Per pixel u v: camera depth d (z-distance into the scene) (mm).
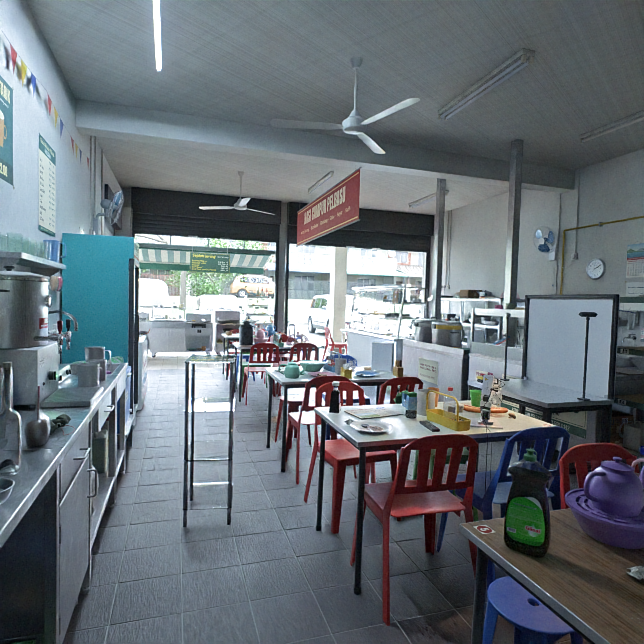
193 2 3077
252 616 2011
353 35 3408
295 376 3797
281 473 3682
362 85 4188
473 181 6297
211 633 1902
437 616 2043
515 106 4540
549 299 4030
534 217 7332
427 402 2560
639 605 1001
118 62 3894
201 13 3194
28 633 1548
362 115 4859
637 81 3978
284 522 2870
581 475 1885
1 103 2698
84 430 1970
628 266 5794
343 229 9636
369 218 9687
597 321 3571
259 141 5207
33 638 1521
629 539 1211
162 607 2053
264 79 4125
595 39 3375
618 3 2972
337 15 3175
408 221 9967
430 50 3581
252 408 5857
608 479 1273
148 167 7028
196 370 8815
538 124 4971
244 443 4424
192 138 4987
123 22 3323
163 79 4176
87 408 2089
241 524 2830
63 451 1541
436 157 5899
